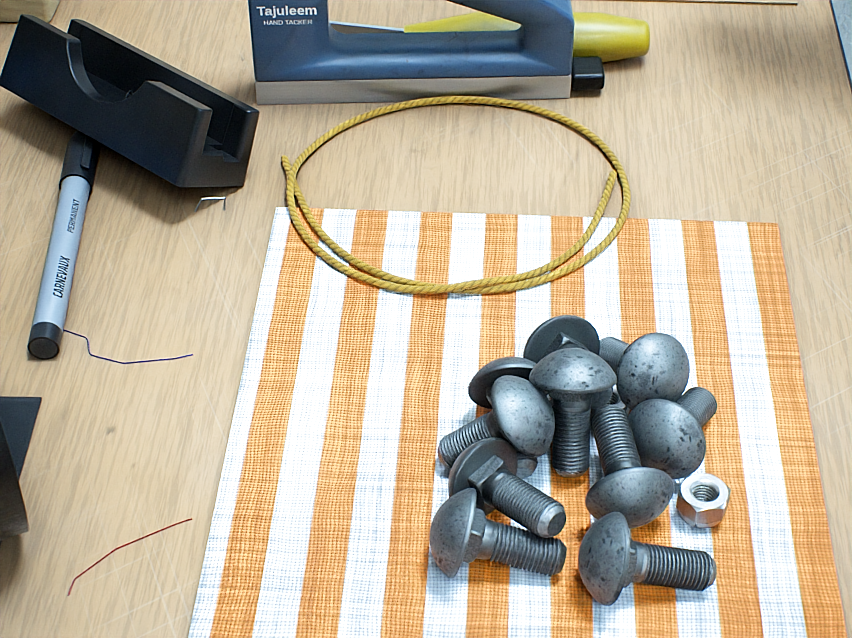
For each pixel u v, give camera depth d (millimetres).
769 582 562
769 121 772
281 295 676
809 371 644
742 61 811
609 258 693
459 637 545
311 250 698
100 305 674
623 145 758
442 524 550
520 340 655
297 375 640
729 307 670
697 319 664
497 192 731
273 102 782
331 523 583
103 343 657
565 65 772
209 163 708
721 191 731
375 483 597
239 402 629
